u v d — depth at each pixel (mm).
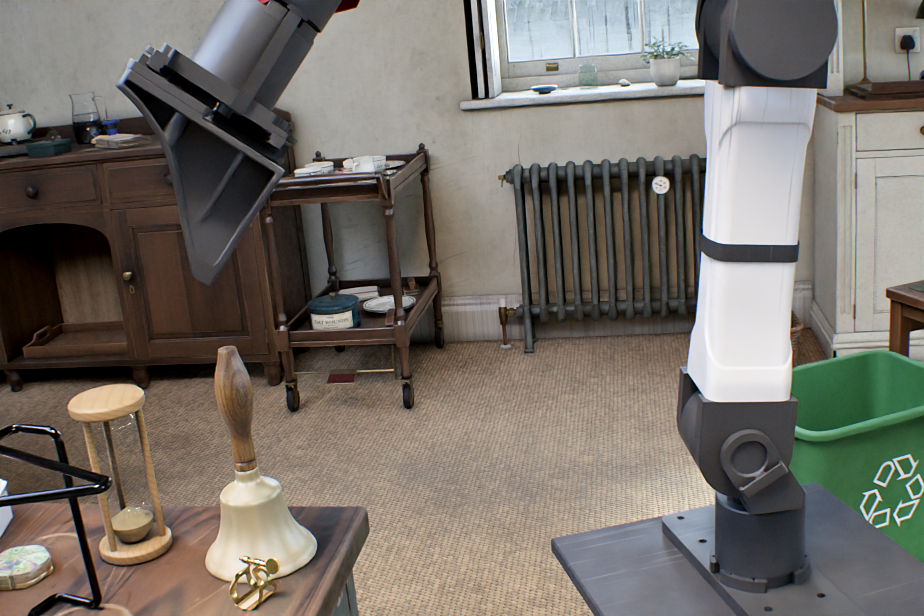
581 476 2732
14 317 3836
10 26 3899
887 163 3139
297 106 3816
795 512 665
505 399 3326
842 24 3431
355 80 3755
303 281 3916
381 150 3815
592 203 3579
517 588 2226
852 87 3373
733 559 681
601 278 3823
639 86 3694
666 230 3734
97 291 4129
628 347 3706
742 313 630
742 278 624
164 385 3762
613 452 2858
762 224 615
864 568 704
